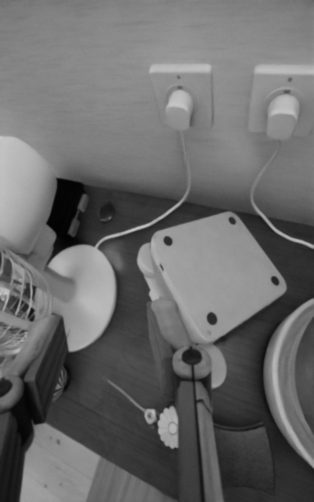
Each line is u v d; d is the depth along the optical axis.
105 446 0.410
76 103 0.425
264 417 0.369
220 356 0.386
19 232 0.288
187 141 0.415
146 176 0.540
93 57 0.340
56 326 0.101
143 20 0.279
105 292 0.478
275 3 0.227
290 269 0.428
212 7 0.247
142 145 0.461
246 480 0.329
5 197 0.272
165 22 0.274
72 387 0.455
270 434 0.361
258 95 0.298
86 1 0.281
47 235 0.369
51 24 0.318
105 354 0.460
